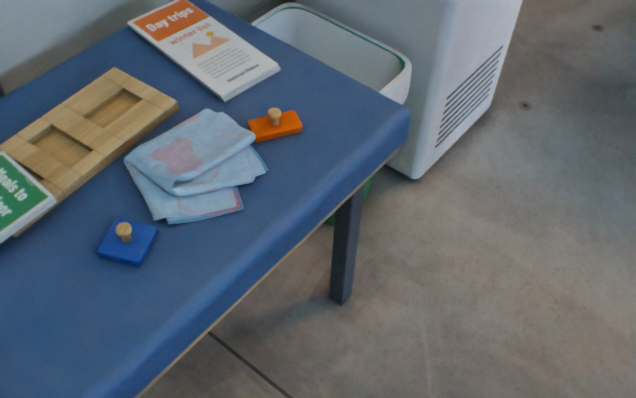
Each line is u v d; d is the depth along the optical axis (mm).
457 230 1264
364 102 833
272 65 859
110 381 591
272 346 1097
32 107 810
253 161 753
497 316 1146
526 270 1210
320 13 1156
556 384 1068
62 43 948
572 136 1440
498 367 1084
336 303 1153
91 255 672
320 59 1208
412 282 1186
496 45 1261
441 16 1023
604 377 1078
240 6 1222
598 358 1100
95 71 856
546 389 1062
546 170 1372
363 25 1142
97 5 963
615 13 1745
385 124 811
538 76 1568
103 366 595
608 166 1385
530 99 1514
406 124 834
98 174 743
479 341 1114
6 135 778
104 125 786
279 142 783
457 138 1380
